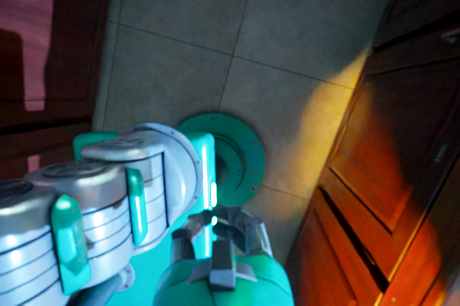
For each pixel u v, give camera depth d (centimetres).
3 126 84.9
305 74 118.3
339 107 119.7
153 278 49.6
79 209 23.0
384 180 66.5
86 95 117.9
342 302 68.6
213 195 48.0
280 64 118.7
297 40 115.5
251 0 114.2
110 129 136.9
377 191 68.1
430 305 42.0
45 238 20.9
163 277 17.1
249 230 22.3
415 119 61.4
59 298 22.5
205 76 124.3
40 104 94.1
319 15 112.1
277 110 123.6
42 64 89.8
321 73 117.4
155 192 33.8
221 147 116.7
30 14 80.2
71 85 106.3
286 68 118.8
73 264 22.9
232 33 118.3
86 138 45.1
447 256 42.5
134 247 33.2
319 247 94.8
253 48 118.6
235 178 119.3
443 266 42.7
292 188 131.6
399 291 50.5
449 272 40.5
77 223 22.8
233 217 25.4
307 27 113.8
